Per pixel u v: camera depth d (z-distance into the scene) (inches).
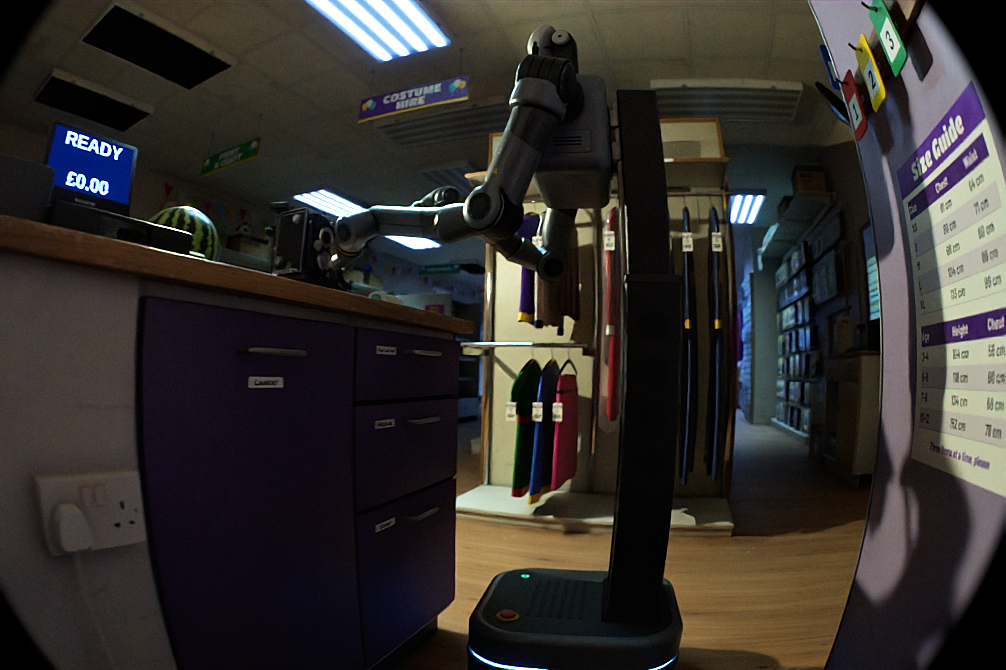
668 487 36.35
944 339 16.70
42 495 12.78
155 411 20.35
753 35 99.68
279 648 26.21
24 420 13.18
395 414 41.51
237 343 25.82
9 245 11.85
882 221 24.45
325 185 232.15
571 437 99.03
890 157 21.36
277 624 26.52
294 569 28.88
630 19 104.35
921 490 17.70
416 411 44.78
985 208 11.59
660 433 36.82
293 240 32.96
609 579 38.53
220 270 23.42
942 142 14.35
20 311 13.18
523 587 44.01
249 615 24.44
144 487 19.45
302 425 30.86
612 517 90.85
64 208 16.53
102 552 16.04
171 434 21.20
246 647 23.57
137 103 126.69
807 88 117.52
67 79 95.85
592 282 114.45
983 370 12.64
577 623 36.04
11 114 102.44
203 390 23.41
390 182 233.66
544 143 35.89
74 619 13.30
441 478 49.12
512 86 144.56
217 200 229.75
